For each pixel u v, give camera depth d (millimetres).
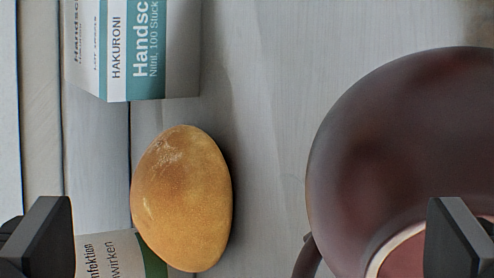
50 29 645
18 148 633
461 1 313
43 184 663
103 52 516
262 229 481
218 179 487
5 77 618
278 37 446
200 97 548
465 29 312
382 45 362
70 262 174
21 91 642
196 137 502
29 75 642
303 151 432
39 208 164
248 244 500
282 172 454
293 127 439
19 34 633
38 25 639
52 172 665
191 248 494
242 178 500
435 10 328
